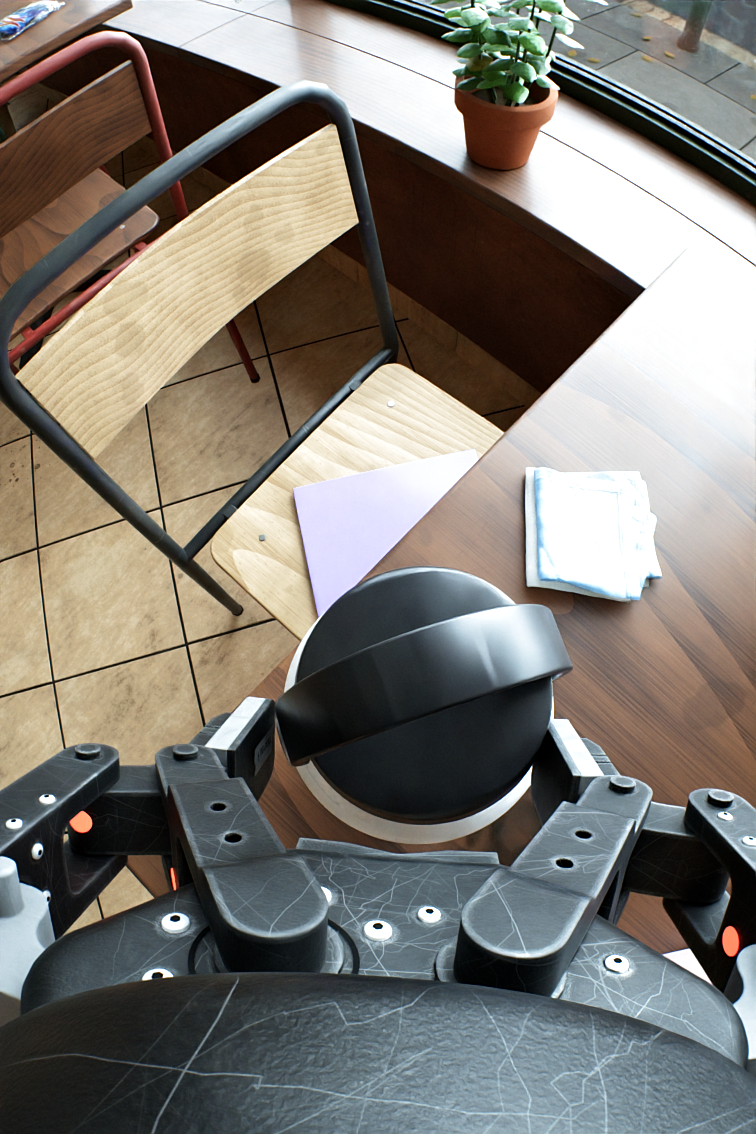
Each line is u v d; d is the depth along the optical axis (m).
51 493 1.275
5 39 0.724
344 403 0.782
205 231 0.500
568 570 0.385
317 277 1.418
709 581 0.397
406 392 0.783
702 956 0.085
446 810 0.134
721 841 0.088
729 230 0.646
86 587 1.205
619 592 0.381
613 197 0.664
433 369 1.320
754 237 0.643
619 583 0.383
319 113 0.762
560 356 1.071
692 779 0.358
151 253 0.472
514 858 0.350
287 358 1.346
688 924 0.092
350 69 0.773
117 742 1.108
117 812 0.104
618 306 0.867
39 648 1.170
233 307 0.584
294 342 1.359
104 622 1.181
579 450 0.430
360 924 0.069
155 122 0.698
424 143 0.703
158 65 1.190
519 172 0.680
